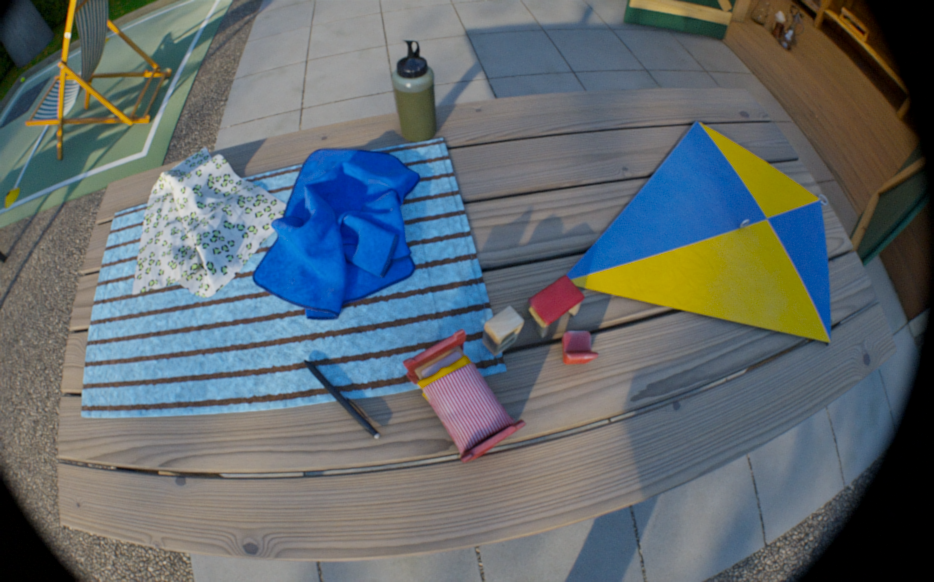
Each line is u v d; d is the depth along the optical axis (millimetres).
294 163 727
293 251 612
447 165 697
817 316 500
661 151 706
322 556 400
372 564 969
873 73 2369
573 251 609
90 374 518
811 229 586
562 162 696
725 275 557
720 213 617
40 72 3046
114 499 416
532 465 454
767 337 506
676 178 659
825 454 958
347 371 524
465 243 616
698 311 532
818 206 612
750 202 625
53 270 1563
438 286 582
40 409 1178
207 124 1999
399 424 490
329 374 523
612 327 556
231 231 638
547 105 776
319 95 2031
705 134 716
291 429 488
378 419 494
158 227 666
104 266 629
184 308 579
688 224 609
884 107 2061
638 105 775
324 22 2476
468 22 2353
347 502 438
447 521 423
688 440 447
